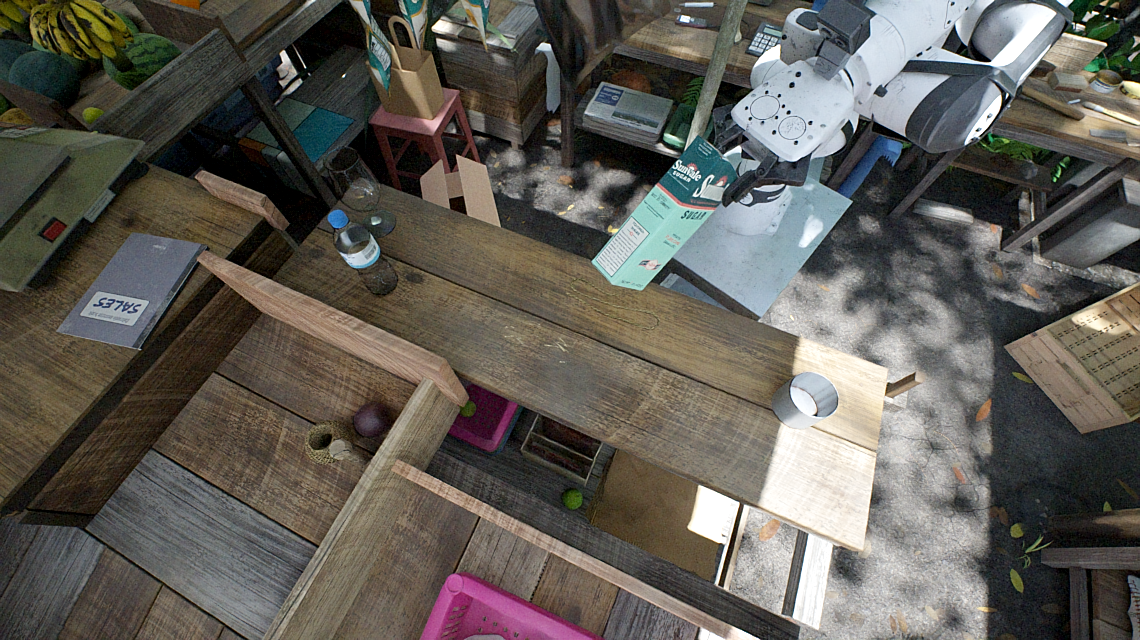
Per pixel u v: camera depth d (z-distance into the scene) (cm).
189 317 79.4
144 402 76.9
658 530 115.8
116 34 96.3
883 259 209.8
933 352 187.7
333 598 70.5
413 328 84.6
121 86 121.2
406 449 75.6
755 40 157.1
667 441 74.5
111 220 86.0
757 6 170.1
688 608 63.4
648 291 87.7
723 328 83.9
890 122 56.6
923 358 187.0
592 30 45.2
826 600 148.2
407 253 92.5
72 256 82.2
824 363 80.5
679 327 84.1
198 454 79.7
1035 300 198.9
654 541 114.6
